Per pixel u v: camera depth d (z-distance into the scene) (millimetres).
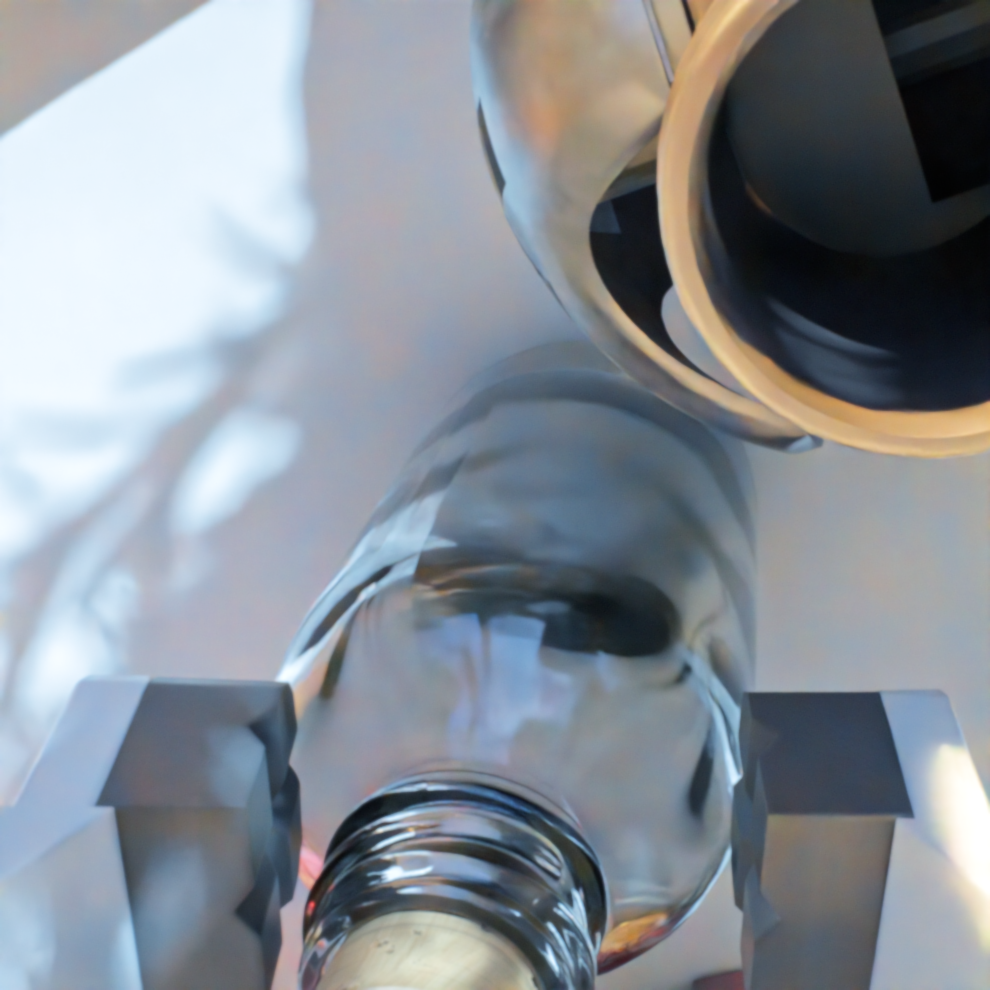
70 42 170
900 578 186
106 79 171
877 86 83
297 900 212
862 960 106
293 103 170
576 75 86
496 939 97
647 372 101
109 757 102
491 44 93
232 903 102
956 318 72
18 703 204
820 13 82
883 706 111
